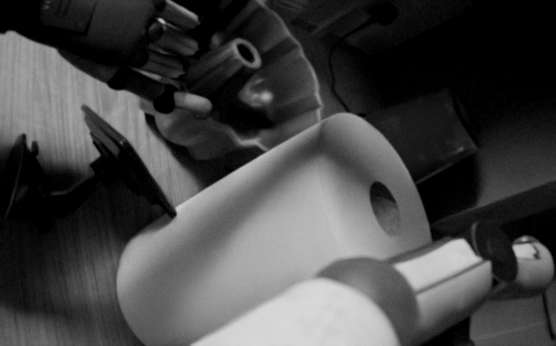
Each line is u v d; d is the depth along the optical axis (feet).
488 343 5.384
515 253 0.307
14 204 0.966
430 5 2.502
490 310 5.357
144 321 1.223
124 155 1.007
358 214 0.827
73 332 1.162
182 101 1.004
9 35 1.193
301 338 0.185
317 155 0.787
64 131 1.287
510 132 2.572
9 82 1.172
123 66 0.892
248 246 0.895
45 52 1.287
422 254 0.301
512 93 2.513
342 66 2.845
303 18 2.532
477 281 0.273
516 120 2.526
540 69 2.324
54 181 1.229
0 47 1.163
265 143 1.858
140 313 1.218
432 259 0.281
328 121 0.851
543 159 2.423
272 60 1.895
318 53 2.649
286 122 1.855
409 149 2.273
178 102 1.004
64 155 1.271
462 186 2.883
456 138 2.125
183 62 1.024
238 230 0.913
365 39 2.892
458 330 0.339
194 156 1.550
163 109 1.014
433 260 0.280
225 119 1.752
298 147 0.849
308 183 0.787
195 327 1.109
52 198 1.107
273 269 0.868
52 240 1.184
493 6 2.548
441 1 2.454
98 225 1.303
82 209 1.276
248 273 0.912
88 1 0.761
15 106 1.177
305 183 0.792
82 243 1.251
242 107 1.879
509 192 2.632
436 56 2.885
